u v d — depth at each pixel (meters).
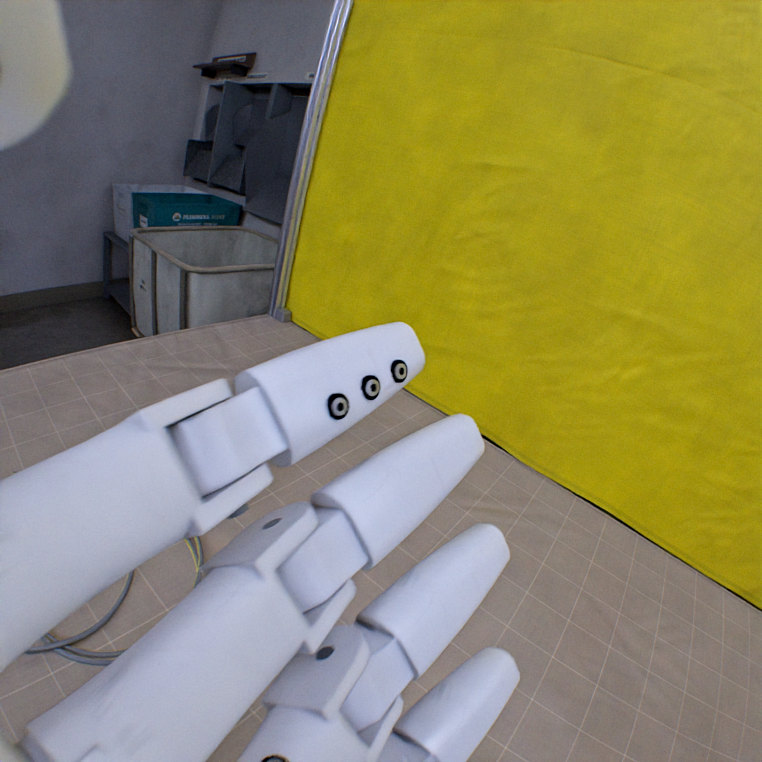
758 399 0.311
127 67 1.693
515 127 0.393
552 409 0.452
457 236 0.473
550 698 0.235
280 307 0.675
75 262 2.082
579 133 0.358
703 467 0.360
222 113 1.904
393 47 0.443
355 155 0.524
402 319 0.554
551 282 0.423
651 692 0.241
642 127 0.316
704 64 0.252
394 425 0.492
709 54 0.244
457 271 0.485
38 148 1.585
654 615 0.313
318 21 1.462
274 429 0.051
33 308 1.972
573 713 0.225
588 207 0.376
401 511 0.061
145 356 0.481
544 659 0.263
